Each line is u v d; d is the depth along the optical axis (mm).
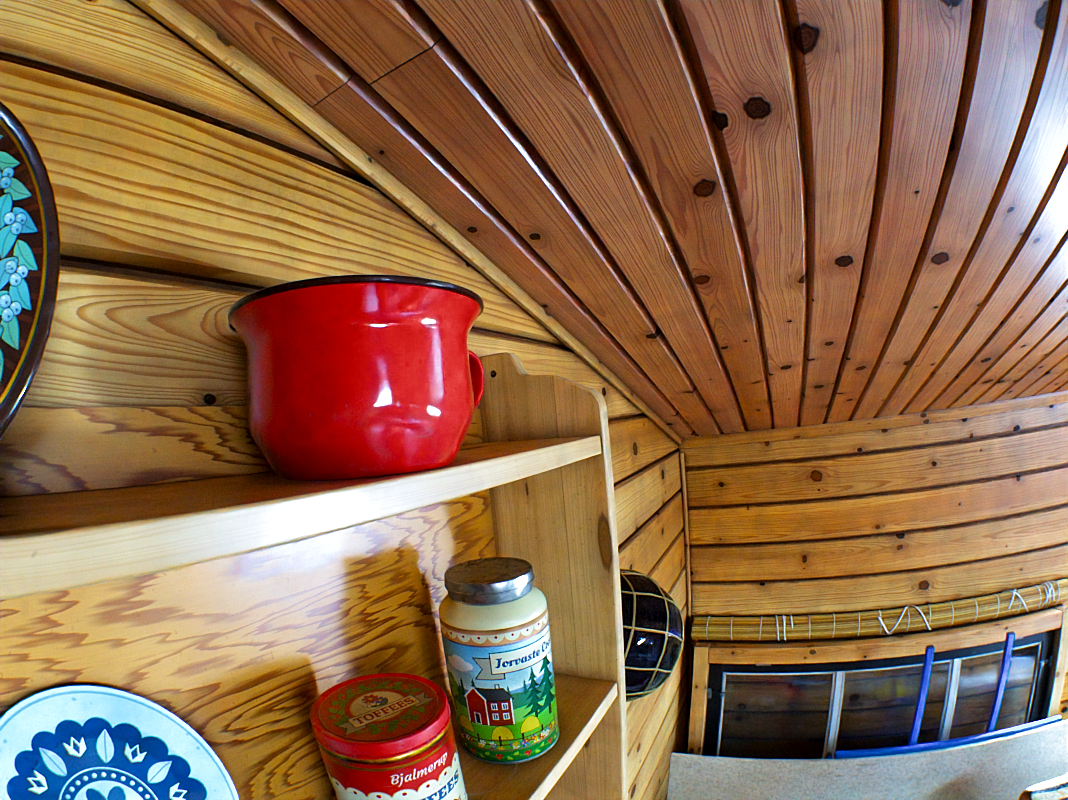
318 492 198
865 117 331
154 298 256
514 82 357
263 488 216
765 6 256
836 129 354
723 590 1512
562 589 525
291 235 366
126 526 119
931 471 1187
